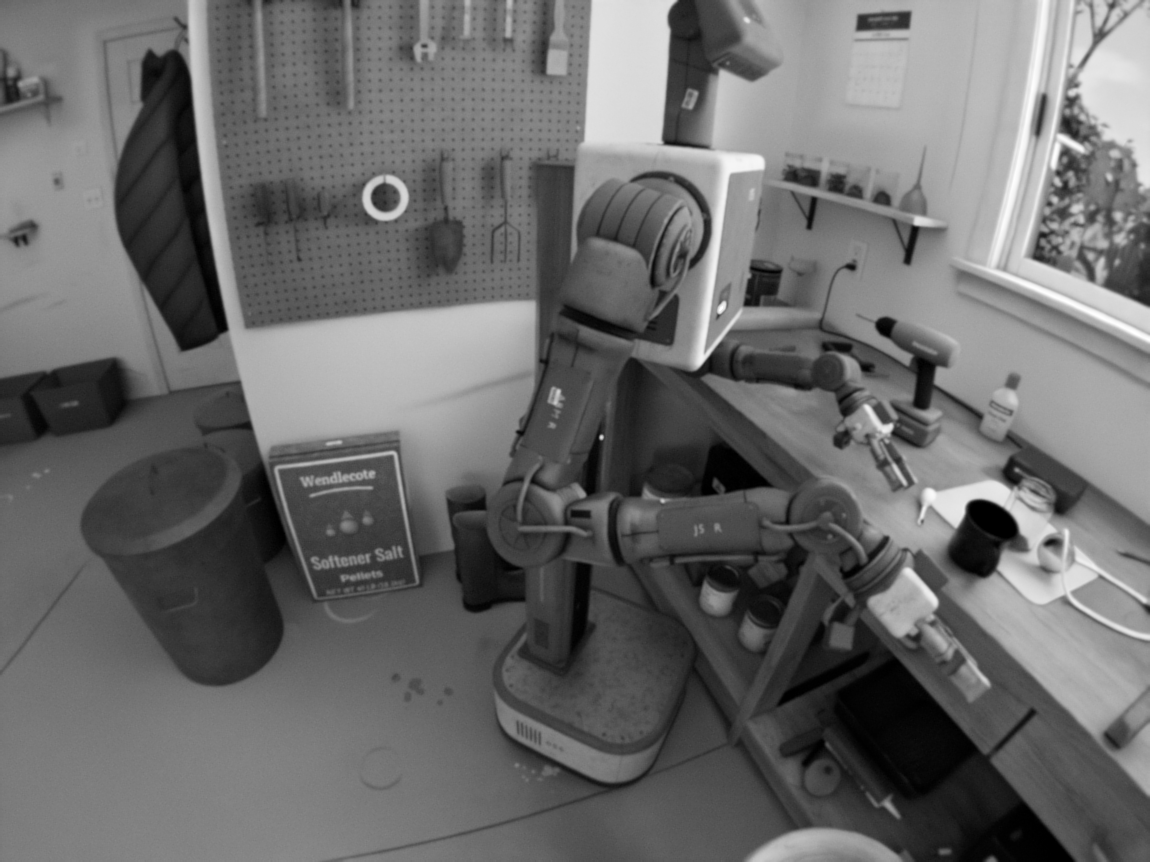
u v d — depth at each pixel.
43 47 1.678
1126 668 0.491
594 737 1.085
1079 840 0.425
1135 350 0.756
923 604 0.420
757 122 1.529
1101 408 0.850
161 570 1.075
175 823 0.961
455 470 1.776
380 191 1.257
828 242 1.538
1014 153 0.922
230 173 1.096
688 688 1.477
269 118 1.070
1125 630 0.538
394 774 1.195
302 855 0.974
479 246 1.421
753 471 1.776
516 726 1.190
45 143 1.920
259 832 0.999
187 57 2.052
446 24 1.105
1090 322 0.823
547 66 1.202
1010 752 0.548
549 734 1.134
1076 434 0.911
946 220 1.142
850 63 1.285
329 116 1.121
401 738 1.287
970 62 0.957
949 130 1.067
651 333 0.680
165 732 1.167
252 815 1.032
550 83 1.262
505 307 1.561
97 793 0.958
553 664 1.230
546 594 1.120
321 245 1.267
